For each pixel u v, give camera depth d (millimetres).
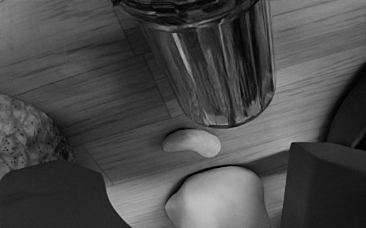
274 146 236
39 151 173
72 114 187
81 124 193
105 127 198
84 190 86
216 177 235
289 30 169
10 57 155
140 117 197
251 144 230
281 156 246
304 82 197
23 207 79
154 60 170
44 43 153
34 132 171
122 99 185
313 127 228
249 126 217
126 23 153
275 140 232
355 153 113
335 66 191
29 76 165
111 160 220
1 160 161
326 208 105
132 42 161
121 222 71
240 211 230
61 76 168
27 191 89
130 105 189
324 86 202
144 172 234
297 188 124
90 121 193
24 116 169
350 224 98
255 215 231
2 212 77
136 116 196
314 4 160
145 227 289
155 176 239
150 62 171
